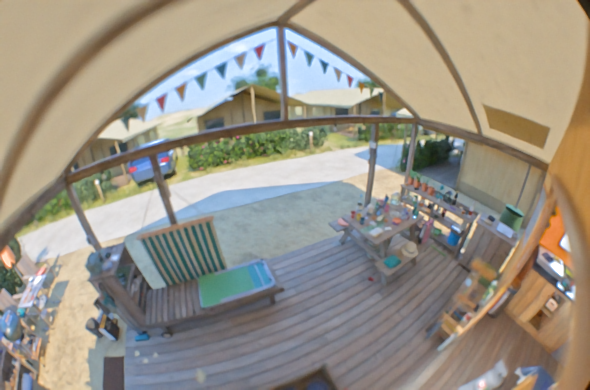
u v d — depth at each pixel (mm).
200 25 976
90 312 1891
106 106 1160
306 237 3683
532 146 1266
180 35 952
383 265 2340
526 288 1175
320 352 1819
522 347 852
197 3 665
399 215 2782
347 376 1520
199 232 2310
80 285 2307
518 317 1200
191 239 2295
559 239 915
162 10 452
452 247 2762
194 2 639
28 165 528
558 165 618
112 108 1359
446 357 1374
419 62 1574
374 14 1160
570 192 330
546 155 1085
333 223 3246
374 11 1117
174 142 1851
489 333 1354
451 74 1320
